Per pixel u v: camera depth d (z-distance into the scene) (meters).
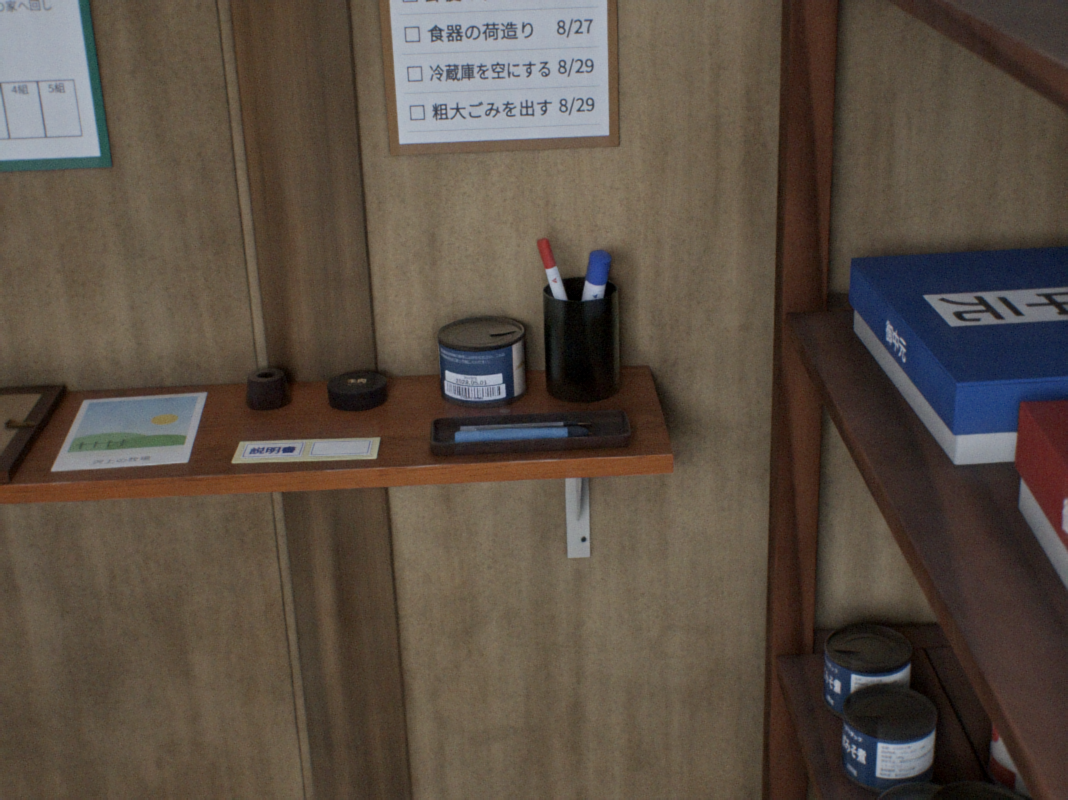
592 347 1.419
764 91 1.428
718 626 1.644
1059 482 0.953
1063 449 0.964
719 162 1.452
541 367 1.523
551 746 1.693
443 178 1.447
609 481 1.573
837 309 1.439
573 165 1.447
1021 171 1.467
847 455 1.573
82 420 1.439
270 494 1.564
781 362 1.458
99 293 1.476
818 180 1.391
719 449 1.565
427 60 1.401
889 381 1.276
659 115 1.432
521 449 1.341
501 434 1.345
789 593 1.553
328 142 1.424
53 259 1.461
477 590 1.615
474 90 1.413
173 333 1.494
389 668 1.641
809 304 1.436
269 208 1.446
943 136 1.451
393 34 1.391
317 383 1.507
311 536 1.578
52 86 1.396
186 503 1.564
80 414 1.453
